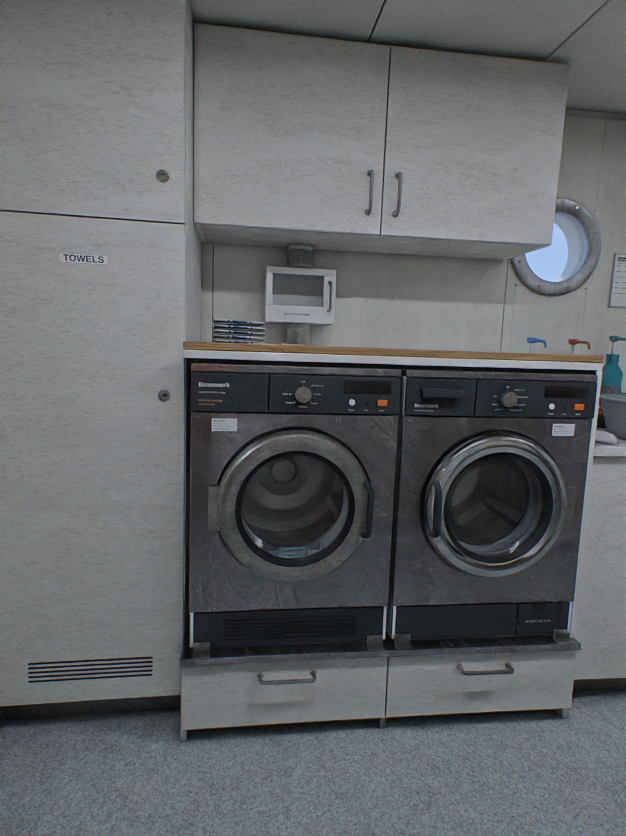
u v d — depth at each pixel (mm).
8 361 1478
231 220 1722
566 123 2173
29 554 1557
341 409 1531
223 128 1682
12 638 1584
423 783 1496
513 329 2263
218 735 1644
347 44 1697
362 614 1638
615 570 1796
